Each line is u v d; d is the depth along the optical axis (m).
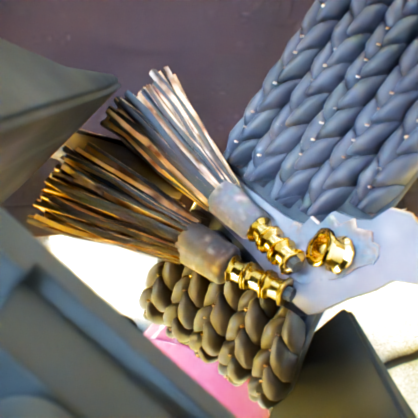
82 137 0.120
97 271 0.631
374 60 0.102
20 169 0.089
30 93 0.068
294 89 0.109
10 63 0.070
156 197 0.111
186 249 0.106
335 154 0.101
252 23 0.143
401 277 0.091
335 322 0.132
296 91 0.108
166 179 0.112
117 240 0.108
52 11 0.138
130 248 0.109
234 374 0.113
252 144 0.113
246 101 0.152
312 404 0.117
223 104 0.152
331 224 0.099
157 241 0.107
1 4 0.136
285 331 0.102
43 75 0.077
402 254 0.092
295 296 0.102
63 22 0.139
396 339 0.498
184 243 0.106
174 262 0.110
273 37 0.145
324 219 0.104
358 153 0.100
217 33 0.144
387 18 0.103
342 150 0.101
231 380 0.118
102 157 0.115
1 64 0.067
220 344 0.117
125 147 0.118
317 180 0.101
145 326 0.665
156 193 0.112
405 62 0.099
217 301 0.112
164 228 0.107
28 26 0.139
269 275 0.100
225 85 0.150
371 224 0.096
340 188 0.101
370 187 0.096
